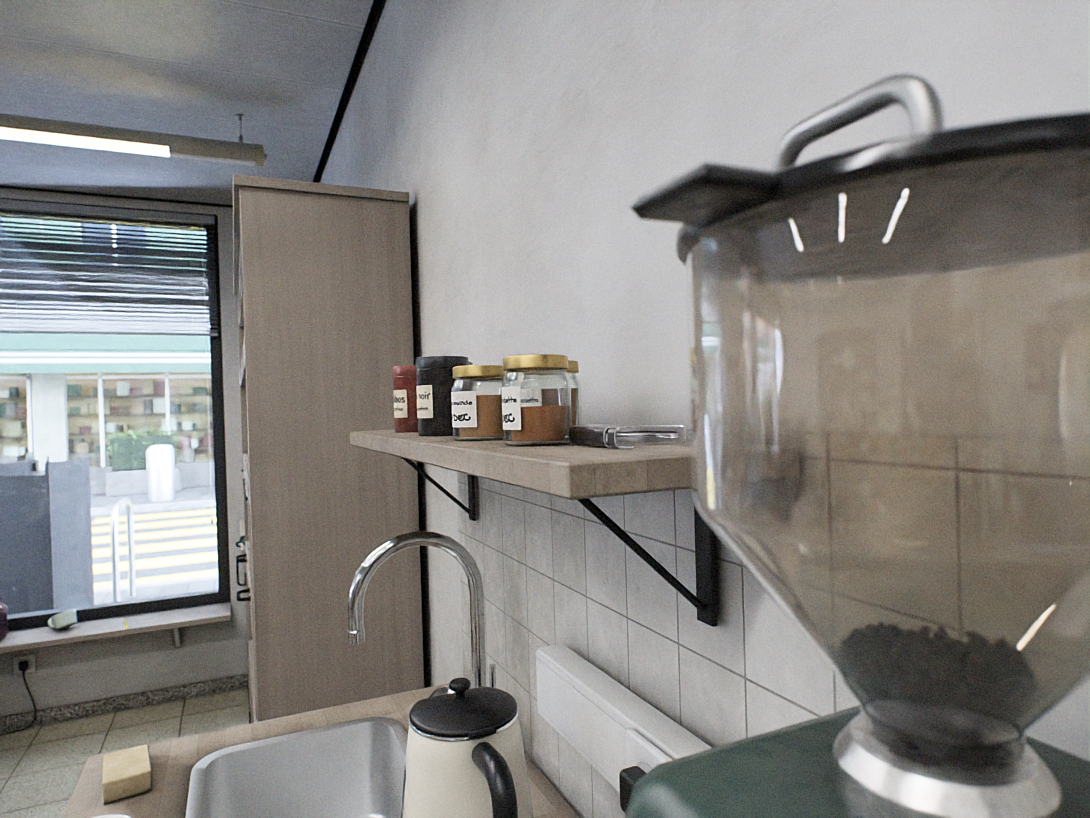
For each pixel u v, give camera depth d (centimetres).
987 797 21.9
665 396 70.6
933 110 20.0
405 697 130.1
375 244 155.7
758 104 57.0
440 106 140.5
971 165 17.1
